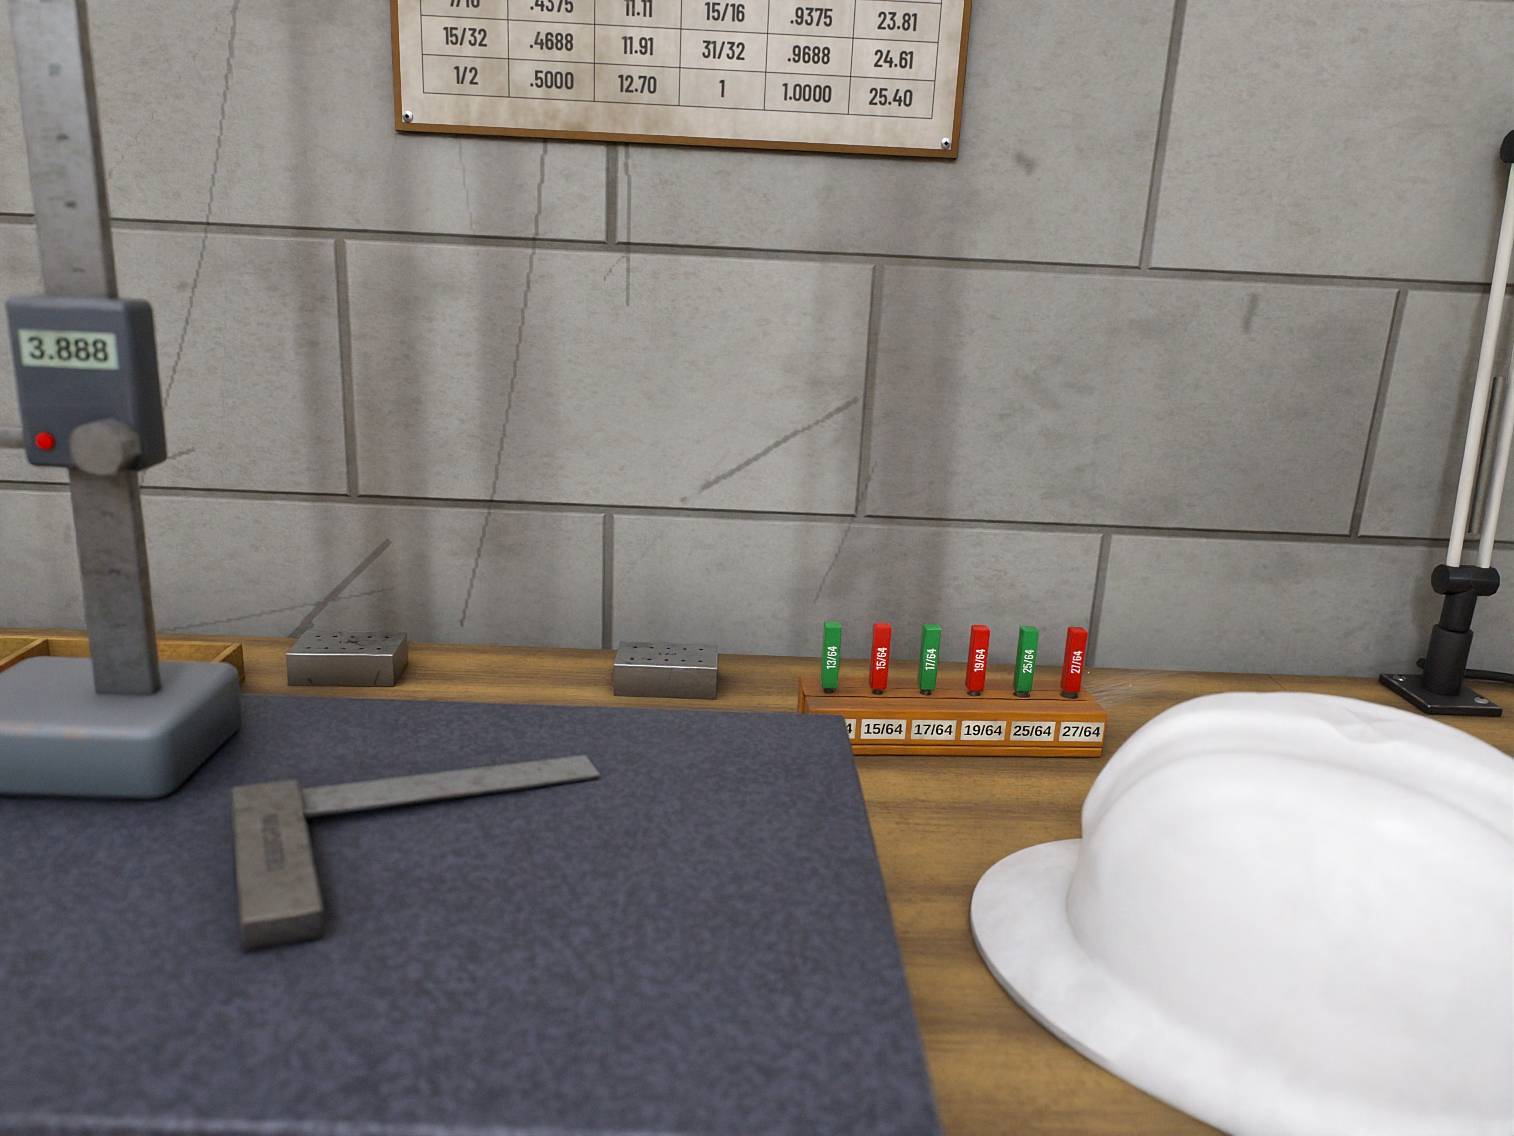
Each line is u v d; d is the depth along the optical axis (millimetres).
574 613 927
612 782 520
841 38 803
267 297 852
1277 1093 435
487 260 847
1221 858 455
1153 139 831
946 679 804
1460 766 453
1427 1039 415
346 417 879
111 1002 359
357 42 804
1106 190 841
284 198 833
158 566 910
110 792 480
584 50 802
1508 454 855
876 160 832
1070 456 897
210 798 489
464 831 472
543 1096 329
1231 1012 446
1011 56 814
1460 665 884
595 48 802
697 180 834
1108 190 841
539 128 816
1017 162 834
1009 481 902
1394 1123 421
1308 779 451
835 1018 368
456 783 502
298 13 798
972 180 837
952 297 861
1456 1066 415
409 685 836
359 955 388
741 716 600
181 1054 338
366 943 395
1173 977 464
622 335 865
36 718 480
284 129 819
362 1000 366
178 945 389
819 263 852
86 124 440
